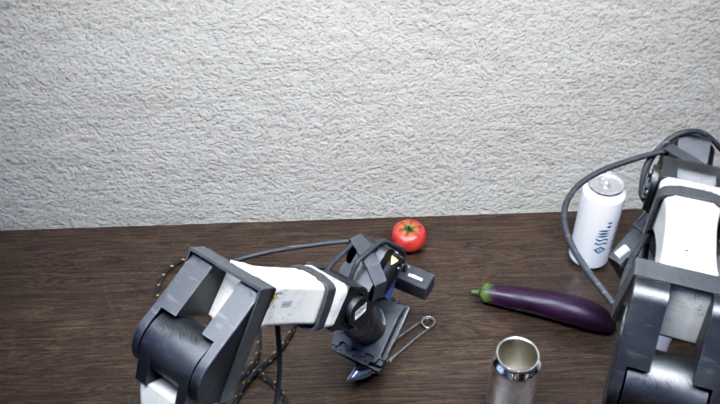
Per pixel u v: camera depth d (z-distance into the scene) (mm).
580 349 1239
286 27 1258
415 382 1203
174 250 1408
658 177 869
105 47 1278
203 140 1407
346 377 1212
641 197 897
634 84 1341
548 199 1514
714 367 673
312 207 1519
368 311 1008
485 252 1389
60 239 1433
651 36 1279
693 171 851
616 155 1444
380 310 1117
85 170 1449
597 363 1220
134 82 1323
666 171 848
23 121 1373
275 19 1248
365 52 1291
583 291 1322
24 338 1277
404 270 1131
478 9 1242
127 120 1375
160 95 1341
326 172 1461
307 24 1255
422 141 1416
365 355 1126
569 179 1481
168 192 1488
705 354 674
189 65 1303
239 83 1328
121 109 1359
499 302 1282
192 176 1462
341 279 979
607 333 1260
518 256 1380
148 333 773
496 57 1301
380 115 1376
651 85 1343
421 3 1234
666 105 1371
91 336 1277
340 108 1365
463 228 1431
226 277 814
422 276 1130
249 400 1186
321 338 1265
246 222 1454
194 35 1265
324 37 1271
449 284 1339
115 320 1299
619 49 1295
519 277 1346
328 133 1400
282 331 1276
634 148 1434
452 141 1417
